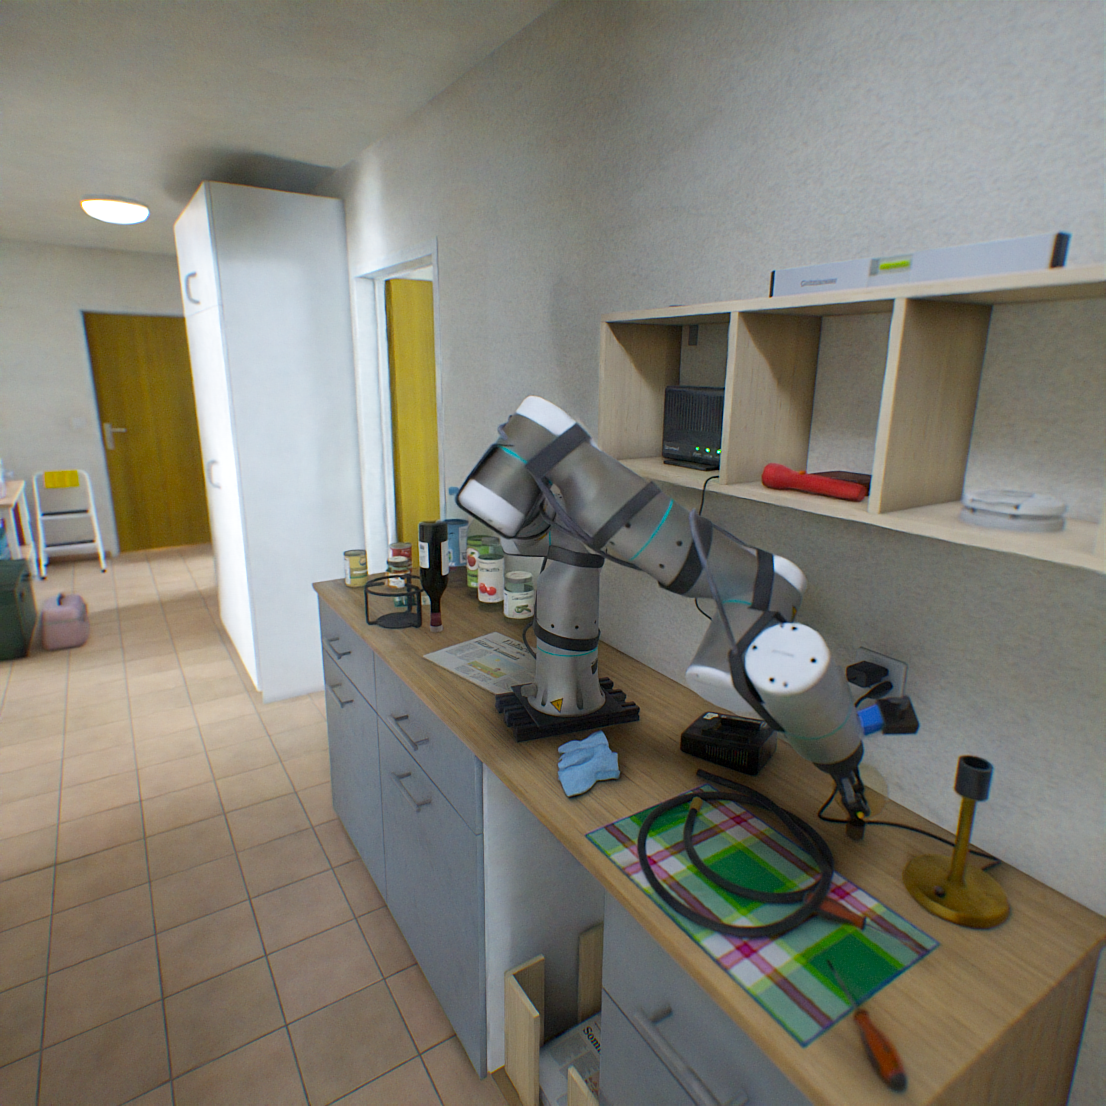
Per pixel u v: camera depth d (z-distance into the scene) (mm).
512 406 2099
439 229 2363
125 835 2467
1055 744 966
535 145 1828
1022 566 972
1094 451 886
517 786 1209
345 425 3332
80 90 2285
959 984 836
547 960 1594
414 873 1803
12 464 5441
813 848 1039
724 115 1304
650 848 1056
